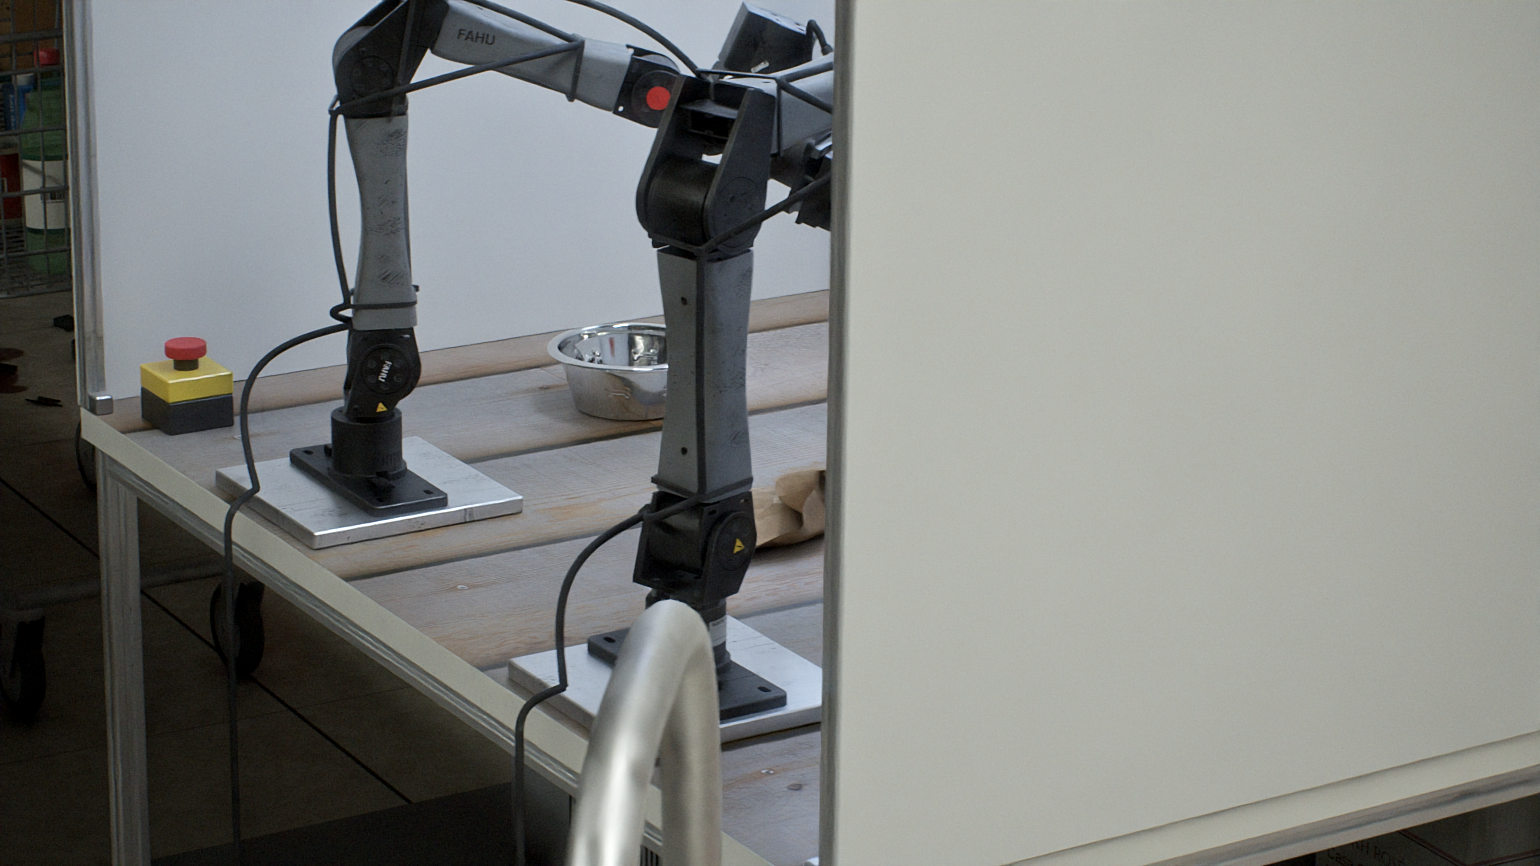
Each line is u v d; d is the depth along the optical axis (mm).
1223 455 2847
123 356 3877
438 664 3258
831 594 2716
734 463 3085
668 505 3108
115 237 3839
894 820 2773
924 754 2772
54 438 6116
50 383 6393
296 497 3556
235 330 3934
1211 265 2795
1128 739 2870
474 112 4014
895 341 2665
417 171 3997
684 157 3045
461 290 4060
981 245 2683
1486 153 2907
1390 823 3058
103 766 4860
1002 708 2799
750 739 3062
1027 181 2689
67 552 5612
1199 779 2917
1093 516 2797
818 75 3099
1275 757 2953
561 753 3092
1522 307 2967
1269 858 2999
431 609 3330
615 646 3178
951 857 2810
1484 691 3052
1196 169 2765
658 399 3831
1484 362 2961
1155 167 2745
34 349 6576
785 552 3479
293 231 3940
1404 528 2962
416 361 3541
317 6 3889
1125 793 2882
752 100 3003
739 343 3060
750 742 3056
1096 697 2843
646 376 3810
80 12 3742
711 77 3539
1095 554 2808
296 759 4891
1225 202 2787
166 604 5413
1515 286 2958
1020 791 2828
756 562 3453
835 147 2624
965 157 2656
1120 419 2787
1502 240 2938
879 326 2655
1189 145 2756
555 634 3075
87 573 5529
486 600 3353
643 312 4185
